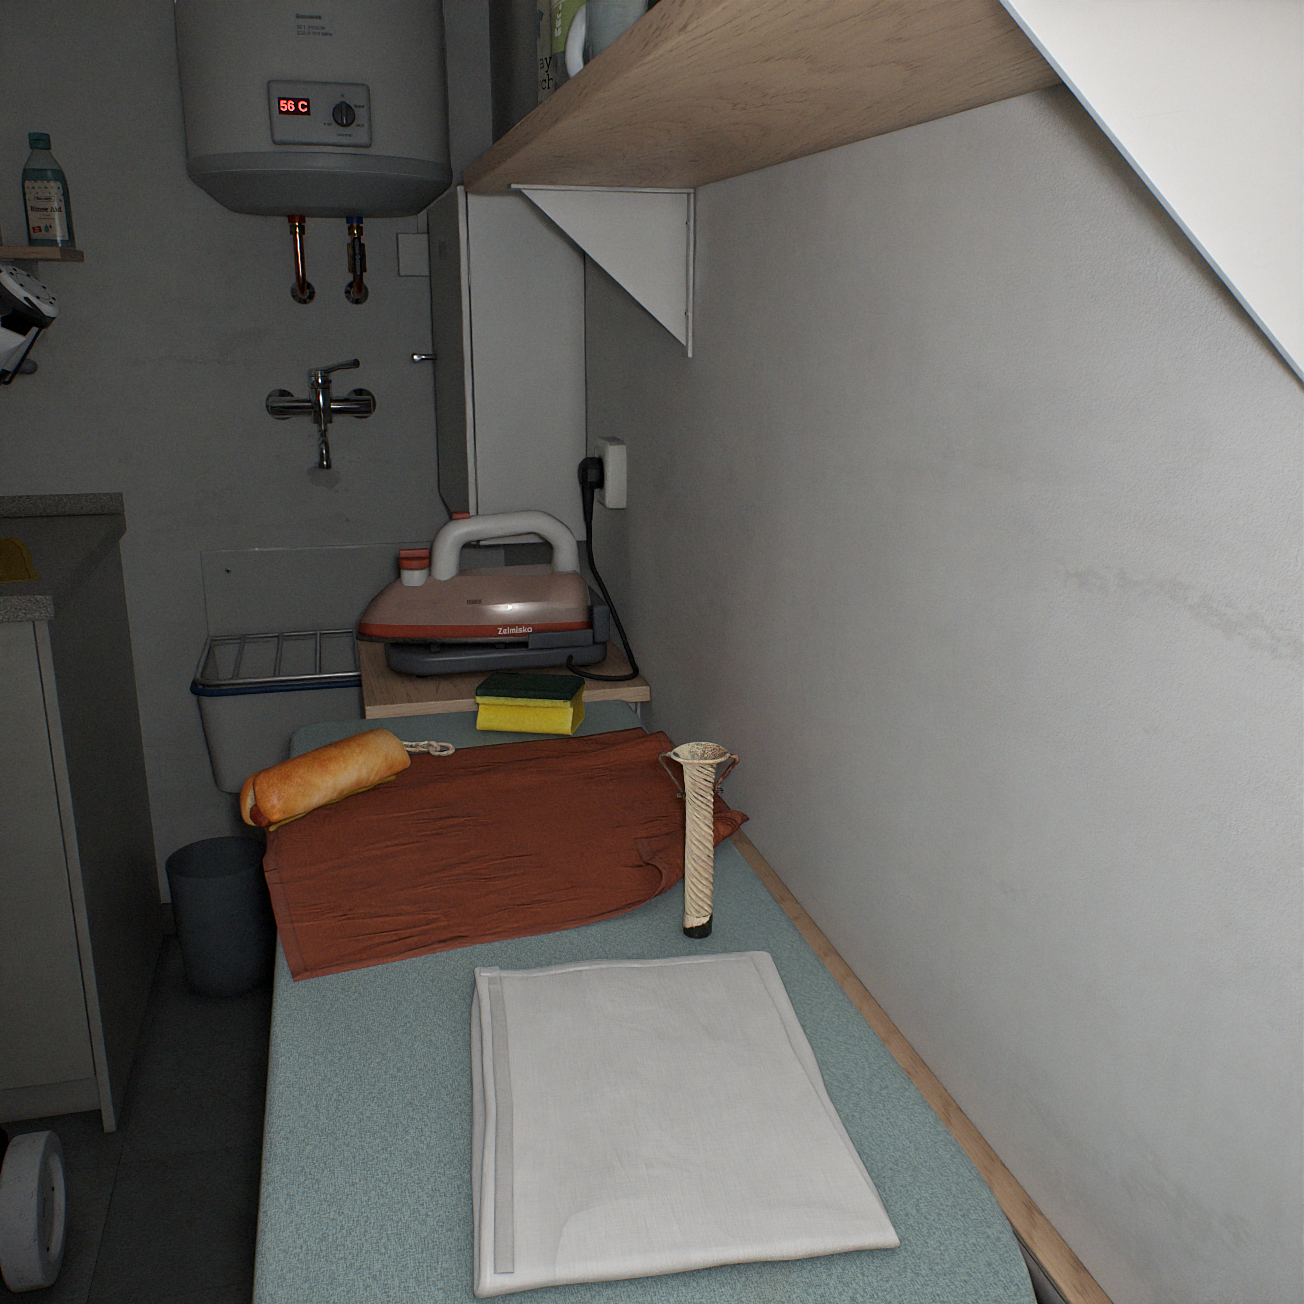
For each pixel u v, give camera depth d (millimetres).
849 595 850
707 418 1143
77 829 1879
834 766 897
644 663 1446
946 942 743
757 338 997
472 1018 758
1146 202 520
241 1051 2228
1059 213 581
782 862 1020
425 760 1184
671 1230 574
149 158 2245
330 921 881
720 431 1108
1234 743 490
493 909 898
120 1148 1974
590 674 1431
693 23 452
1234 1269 510
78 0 2153
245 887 2350
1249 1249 500
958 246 675
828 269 849
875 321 782
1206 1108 520
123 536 2407
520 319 1619
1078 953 606
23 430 2313
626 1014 748
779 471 968
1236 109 370
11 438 2312
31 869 1866
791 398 933
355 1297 551
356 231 2216
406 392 2466
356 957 832
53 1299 1677
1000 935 679
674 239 1146
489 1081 680
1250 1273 500
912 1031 797
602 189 1109
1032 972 649
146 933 2417
